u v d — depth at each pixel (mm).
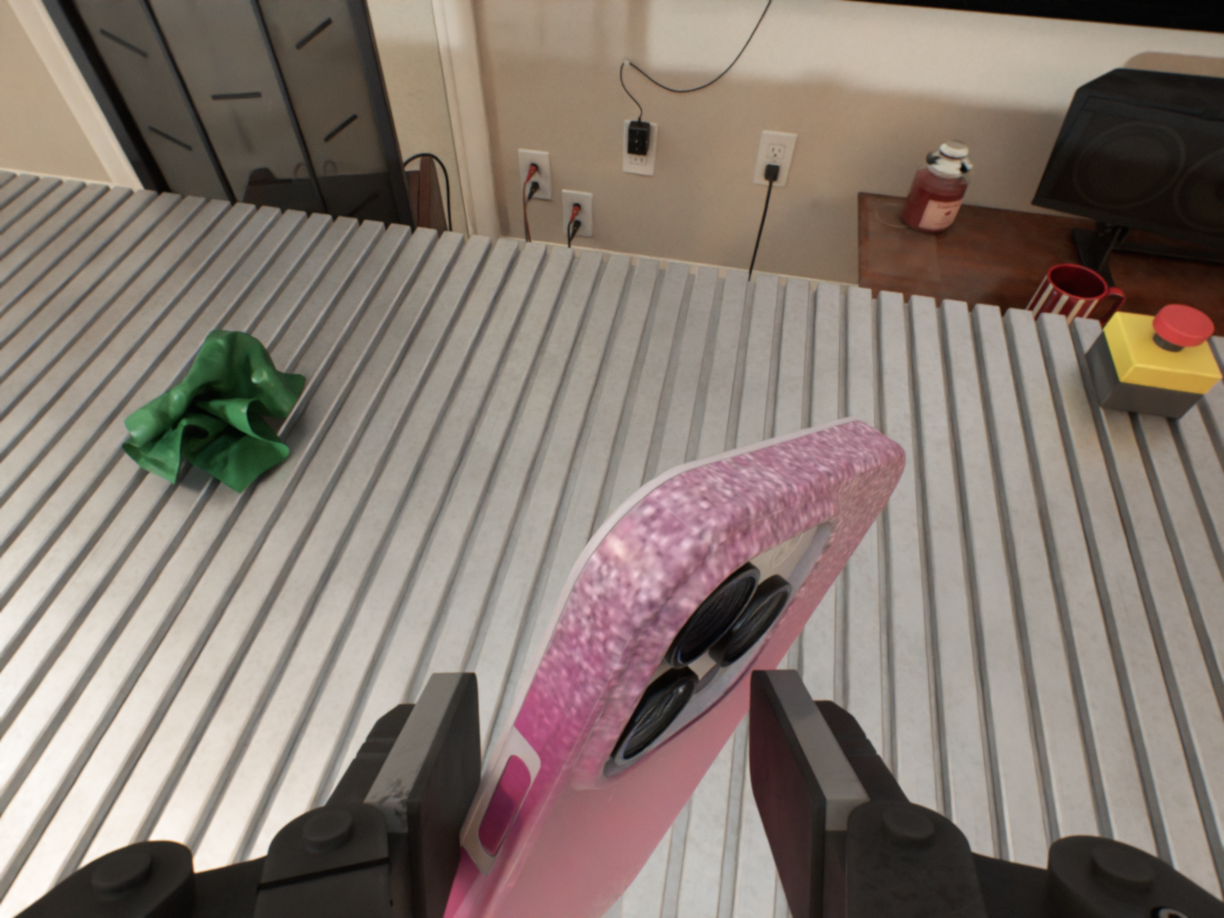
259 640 502
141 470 593
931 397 644
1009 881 76
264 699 485
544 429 627
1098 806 450
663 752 121
